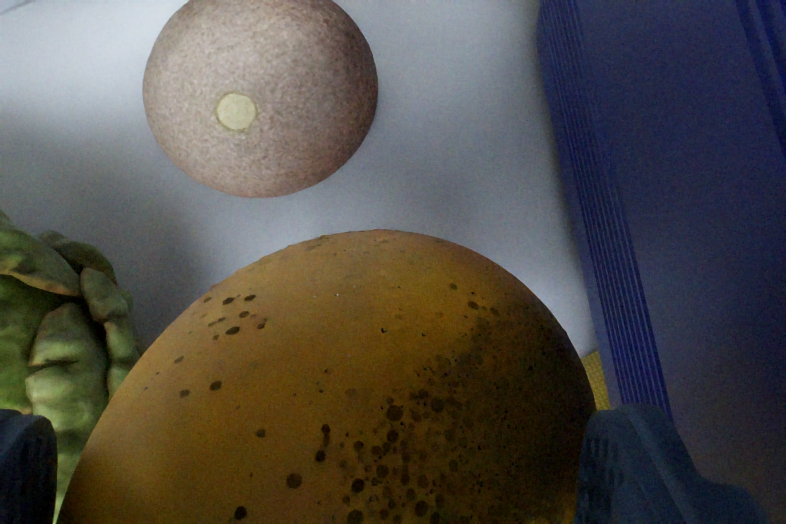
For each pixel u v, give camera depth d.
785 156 0.122
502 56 0.338
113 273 0.251
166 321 0.279
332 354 0.125
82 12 0.318
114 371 0.214
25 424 0.112
